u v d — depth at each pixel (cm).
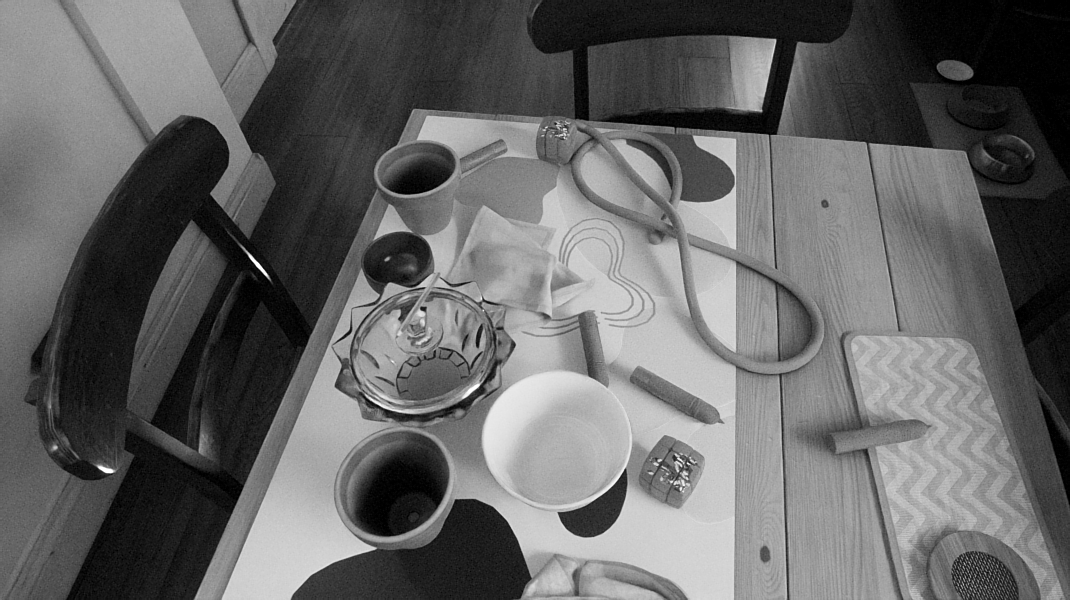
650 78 240.1
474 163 101.7
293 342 124.0
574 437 74.3
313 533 70.4
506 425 72.3
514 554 68.1
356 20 273.8
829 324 83.2
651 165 101.6
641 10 112.2
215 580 68.3
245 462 158.6
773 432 75.0
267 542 70.1
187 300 178.7
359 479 66.2
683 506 70.2
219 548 70.2
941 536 66.9
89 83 142.6
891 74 235.2
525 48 255.3
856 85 232.2
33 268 131.2
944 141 212.6
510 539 69.1
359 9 278.9
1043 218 82.4
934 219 92.7
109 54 143.8
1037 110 220.0
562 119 100.5
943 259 88.4
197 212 97.6
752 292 86.7
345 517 61.1
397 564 68.1
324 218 206.1
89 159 144.0
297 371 83.0
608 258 91.0
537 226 95.1
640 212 95.8
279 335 180.4
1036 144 209.8
